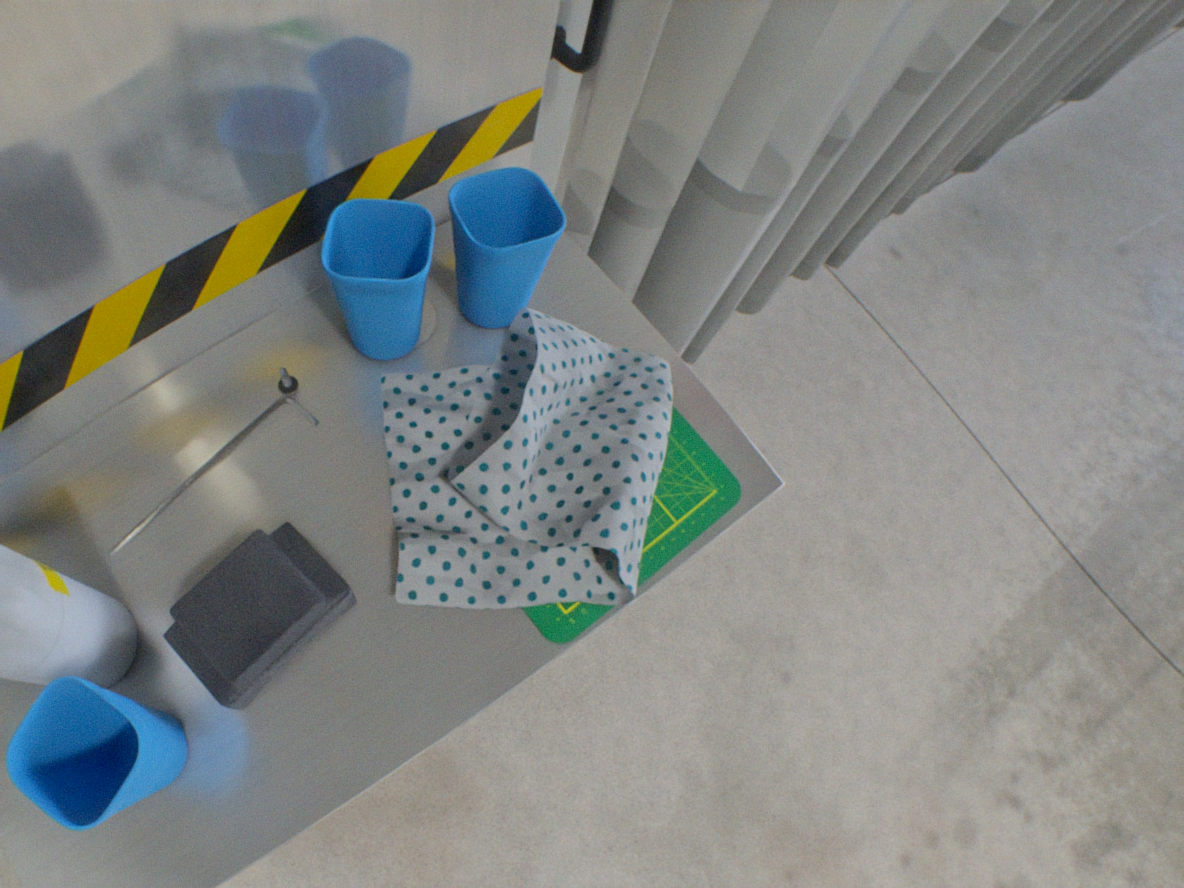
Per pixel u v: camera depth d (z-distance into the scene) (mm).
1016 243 1642
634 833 1225
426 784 1249
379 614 403
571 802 1241
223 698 350
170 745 336
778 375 1494
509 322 447
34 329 337
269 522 417
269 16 261
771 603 1347
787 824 1226
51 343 353
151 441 431
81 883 357
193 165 311
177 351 432
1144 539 1399
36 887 356
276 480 424
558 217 369
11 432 392
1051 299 1591
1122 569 1377
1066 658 1316
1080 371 1528
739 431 438
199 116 288
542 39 363
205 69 267
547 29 357
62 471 425
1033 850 1204
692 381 448
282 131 325
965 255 1624
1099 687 1299
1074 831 1215
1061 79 1373
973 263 1617
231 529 416
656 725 1280
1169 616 1346
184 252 360
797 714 1285
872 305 1562
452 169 431
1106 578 1370
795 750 1266
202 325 426
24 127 241
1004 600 1353
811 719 1282
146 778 308
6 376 351
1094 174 1720
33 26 212
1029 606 1349
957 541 1390
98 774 346
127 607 402
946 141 1106
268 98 301
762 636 1328
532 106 415
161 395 440
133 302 368
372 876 1202
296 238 406
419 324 419
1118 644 1326
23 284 307
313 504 420
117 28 230
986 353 1535
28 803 369
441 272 468
